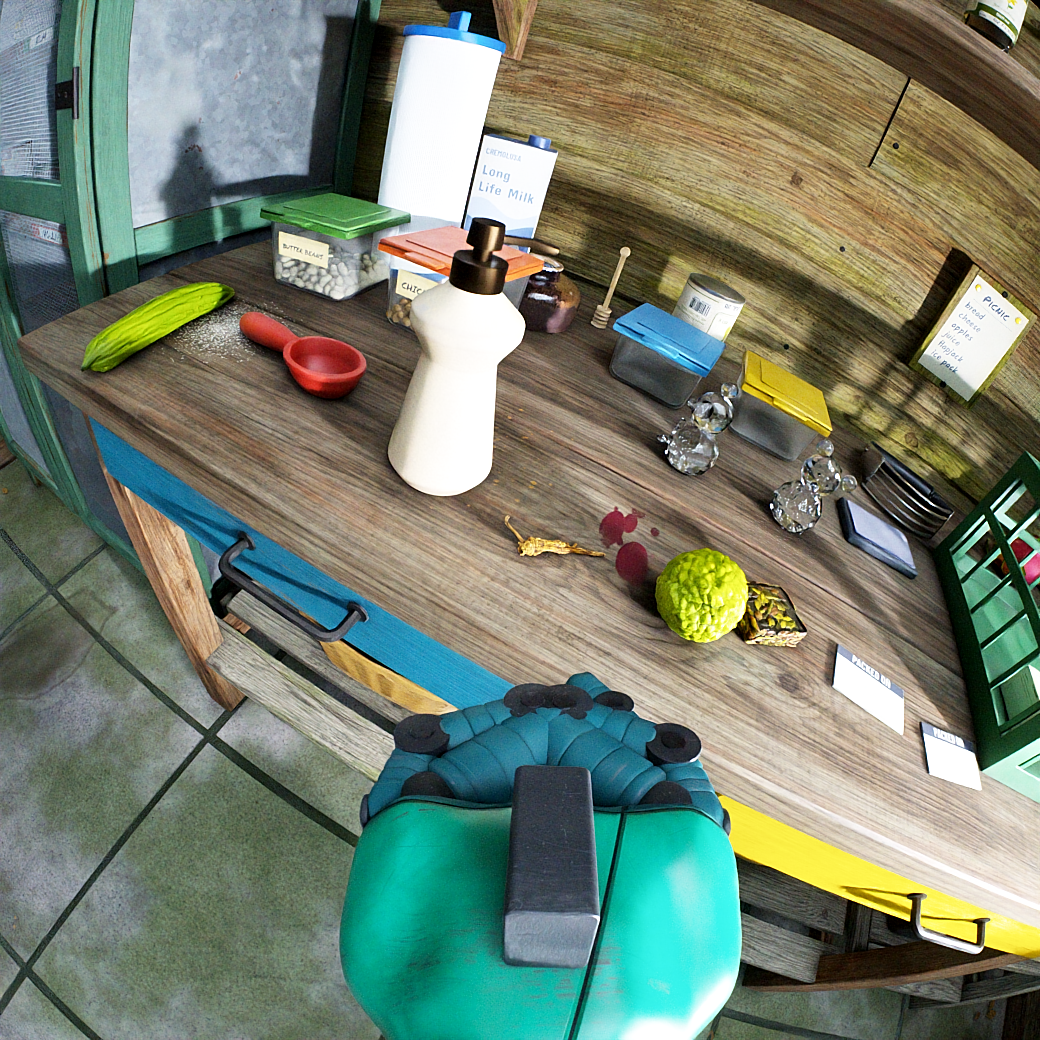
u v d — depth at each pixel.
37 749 0.792
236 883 0.786
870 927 0.809
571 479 0.393
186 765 0.898
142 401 0.334
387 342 0.467
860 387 0.635
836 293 0.577
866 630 0.373
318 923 0.785
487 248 0.236
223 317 0.437
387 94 0.624
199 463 0.311
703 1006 0.075
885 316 0.562
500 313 0.259
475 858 0.091
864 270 0.534
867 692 0.324
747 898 0.773
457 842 0.096
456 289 0.252
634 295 0.706
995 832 0.266
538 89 0.556
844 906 0.783
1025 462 0.373
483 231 0.230
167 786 0.858
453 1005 0.068
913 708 0.329
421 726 0.136
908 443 0.643
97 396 0.327
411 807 0.103
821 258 0.553
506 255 0.461
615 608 0.319
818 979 0.670
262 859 0.831
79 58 0.242
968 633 0.389
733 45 0.419
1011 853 0.255
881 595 0.412
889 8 0.208
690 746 0.129
